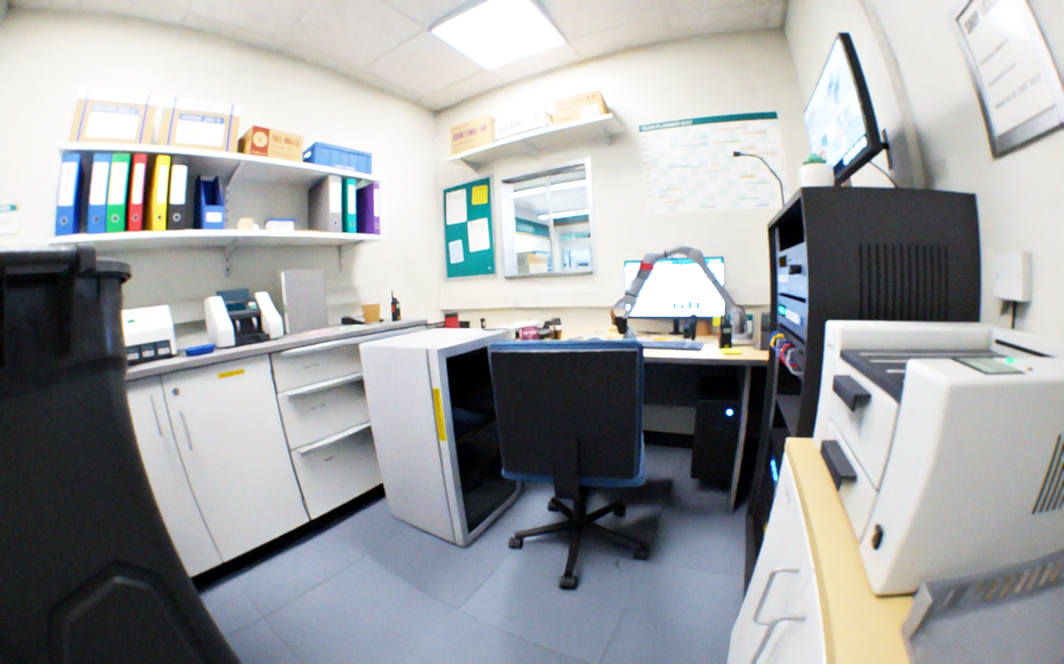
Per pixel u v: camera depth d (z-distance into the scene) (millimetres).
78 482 263
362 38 1525
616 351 895
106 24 519
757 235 1701
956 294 413
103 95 571
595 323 2244
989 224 326
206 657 379
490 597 1029
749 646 457
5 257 131
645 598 963
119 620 229
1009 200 253
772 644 339
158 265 1086
